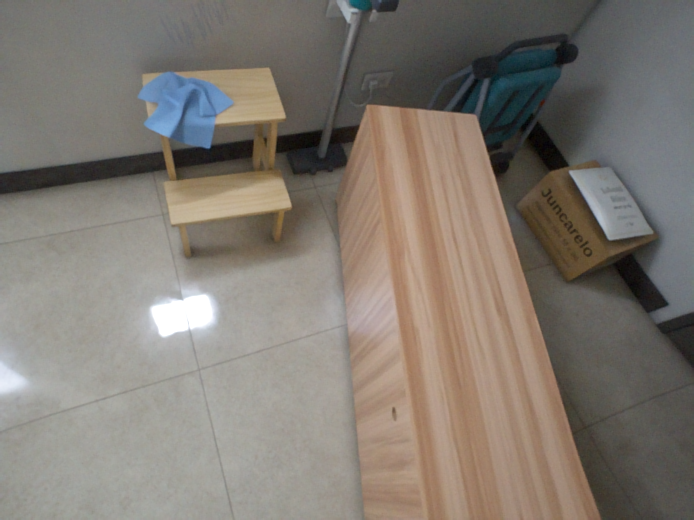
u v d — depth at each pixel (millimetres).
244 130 1683
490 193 1283
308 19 1354
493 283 1136
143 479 1225
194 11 1207
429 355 1008
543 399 1013
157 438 1278
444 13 1521
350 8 1222
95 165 1564
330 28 1412
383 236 1155
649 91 1655
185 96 1205
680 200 1640
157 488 1222
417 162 1285
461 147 1350
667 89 1605
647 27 1629
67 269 1457
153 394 1331
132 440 1264
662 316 1797
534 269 1837
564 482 934
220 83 1319
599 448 1527
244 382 1398
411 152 1300
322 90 1641
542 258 1873
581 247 1726
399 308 1049
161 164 1676
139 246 1544
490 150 1902
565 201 1735
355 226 1450
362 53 1551
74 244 1501
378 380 1167
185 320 1454
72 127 1401
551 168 2120
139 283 1482
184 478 1245
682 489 1524
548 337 1696
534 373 1039
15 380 1280
